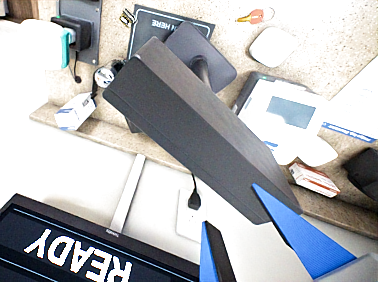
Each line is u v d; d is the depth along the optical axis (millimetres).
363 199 558
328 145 476
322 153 485
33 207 332
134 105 171
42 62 360
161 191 493
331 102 448
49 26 339
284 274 395
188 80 202
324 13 375
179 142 180
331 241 66
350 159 508
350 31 380
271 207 89
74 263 281
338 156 512
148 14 450
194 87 201
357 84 419
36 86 783
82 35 457
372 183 442
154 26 460
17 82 778
